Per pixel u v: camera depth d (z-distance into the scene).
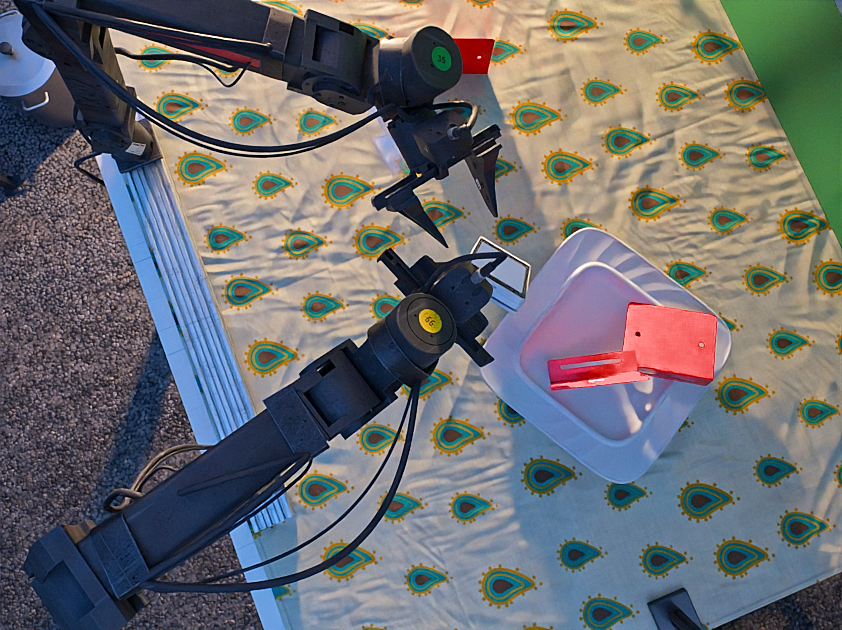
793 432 0.869
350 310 0.887
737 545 0.851
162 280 0.891
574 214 0.905
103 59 0.578
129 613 0.425
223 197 0.905
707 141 0.919
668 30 0.939
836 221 0.889
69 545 0.405
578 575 0.846
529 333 0.860
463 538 0.851
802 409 0.873
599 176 0.912
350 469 0.861
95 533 0.417
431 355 0.504
